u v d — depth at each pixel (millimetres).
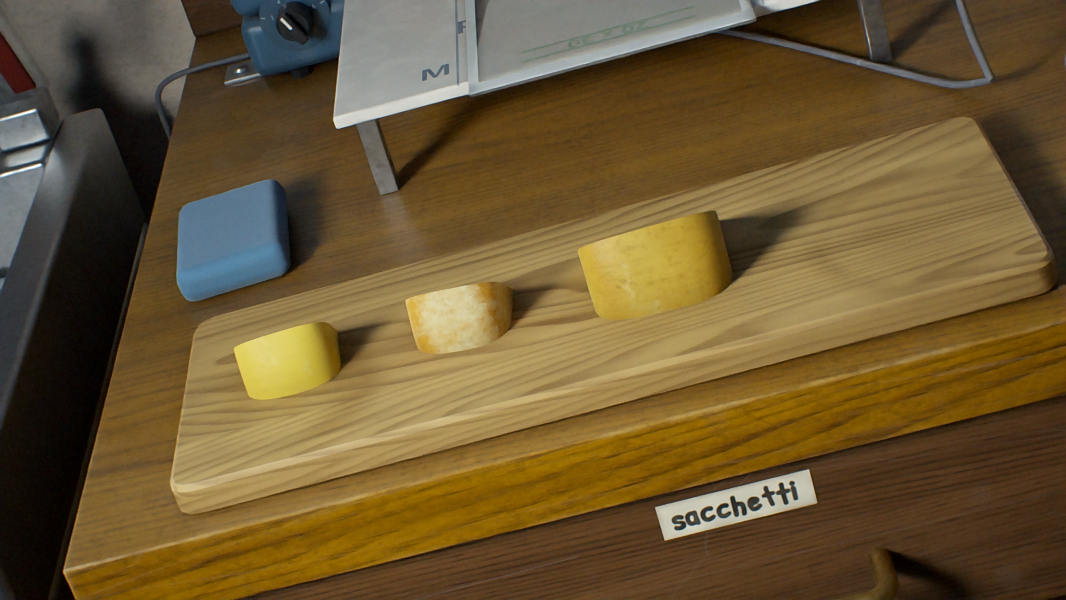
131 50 1671
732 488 1062
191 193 1403
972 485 1066
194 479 1063
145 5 1654
